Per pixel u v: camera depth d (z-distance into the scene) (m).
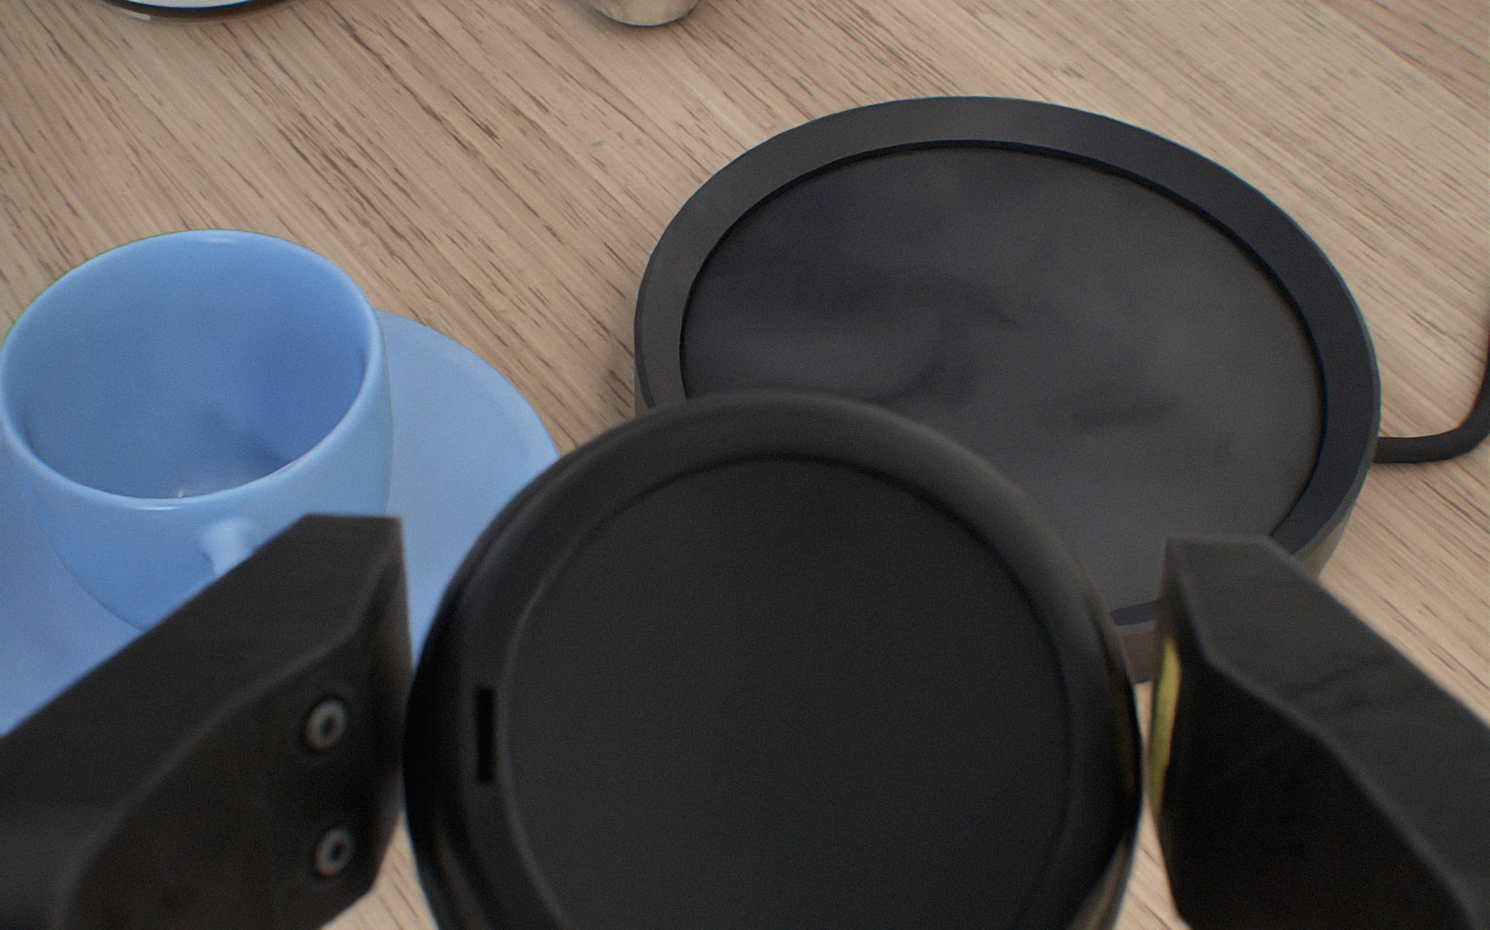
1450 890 0.130
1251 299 0.502
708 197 0.512
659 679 0.166
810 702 0.167
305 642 0.157
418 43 0.584
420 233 0.531
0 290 0.511
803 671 0.168
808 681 0.167
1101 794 0.166
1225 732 0.156
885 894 0.164
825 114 0.569
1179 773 0.164
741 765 0.165
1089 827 0.165
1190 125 0.572
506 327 0.509
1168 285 0.505
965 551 0.172
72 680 0.420
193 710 0.148
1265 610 0.162
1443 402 0.503
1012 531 0.171
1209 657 0.156
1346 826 0.144
